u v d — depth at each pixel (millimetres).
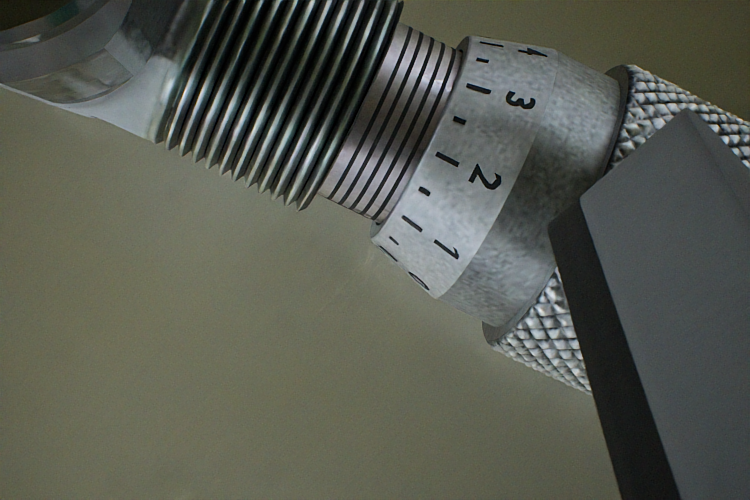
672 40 172
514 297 141
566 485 170
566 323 139
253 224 176
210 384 175
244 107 136
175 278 176
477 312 146
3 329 178
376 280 174
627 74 153
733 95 171
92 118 178
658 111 140
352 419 173
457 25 175
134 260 177
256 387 174
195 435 175
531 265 138
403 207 140
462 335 172
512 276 139
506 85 139
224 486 174
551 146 136
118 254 177
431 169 138
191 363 175
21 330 177
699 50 172
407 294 173
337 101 136
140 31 114
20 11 93
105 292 177
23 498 176
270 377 174
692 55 172
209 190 176
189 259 176
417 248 142
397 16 141
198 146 141
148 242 177
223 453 174
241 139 139
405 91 139
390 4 141
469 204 137
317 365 174
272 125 137
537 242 137
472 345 172
